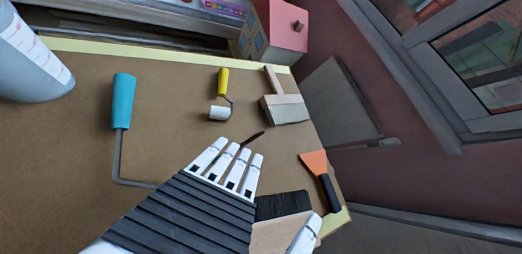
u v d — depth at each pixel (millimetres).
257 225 224
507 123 411
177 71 304
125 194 194
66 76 199
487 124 444
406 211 549
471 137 488
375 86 683
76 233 162
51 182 171
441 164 512
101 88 235
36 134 182
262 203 248
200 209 87
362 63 723
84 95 221
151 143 231
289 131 357
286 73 450
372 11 717
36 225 152
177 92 284
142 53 288
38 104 194
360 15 702
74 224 164
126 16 903
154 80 276
